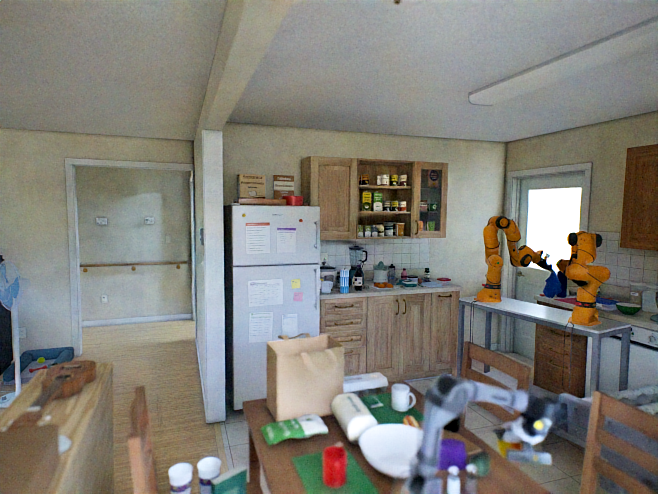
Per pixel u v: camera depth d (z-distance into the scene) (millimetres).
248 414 1892
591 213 3967
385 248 4547
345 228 4041
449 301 4189
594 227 3941
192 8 1733
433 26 1876
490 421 3408
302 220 3491
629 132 3636
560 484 2651
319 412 1872
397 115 3605
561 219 4407
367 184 4123
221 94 2171
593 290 2939
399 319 4015
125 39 2063
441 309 4160
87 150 4677
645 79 2639
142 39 2058
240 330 3418
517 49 2141
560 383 3610
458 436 1722
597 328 2819
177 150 4969
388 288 4009
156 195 6156
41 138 4534
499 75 2544
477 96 2828
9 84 2870
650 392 2231
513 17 1793
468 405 3678
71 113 3700
